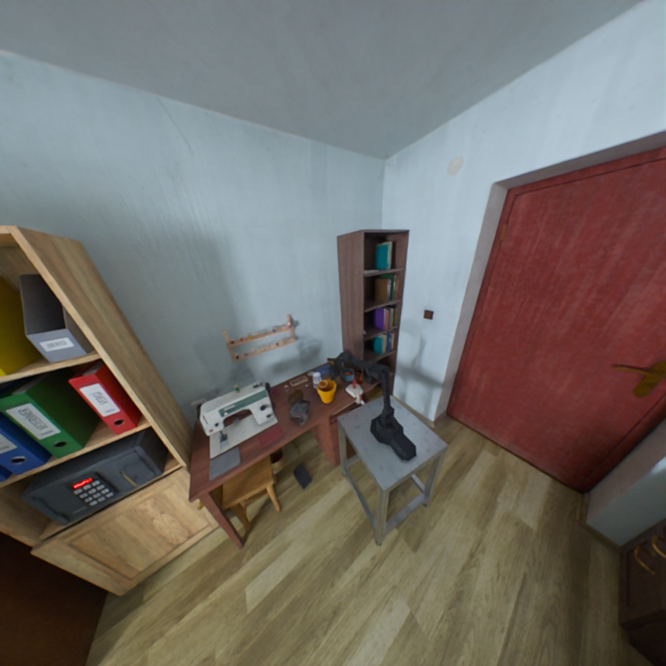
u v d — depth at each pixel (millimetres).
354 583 990
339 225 1408
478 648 801
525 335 1248
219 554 1136
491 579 963
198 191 908
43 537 745
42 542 745
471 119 991
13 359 605
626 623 765
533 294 1161
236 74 695
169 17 524
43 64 603
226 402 989
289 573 1042
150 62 629
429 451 964
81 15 503
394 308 1706
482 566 1005
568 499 1228
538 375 1253
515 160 907
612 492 1005
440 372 1592
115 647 880
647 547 851
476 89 869
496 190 1052
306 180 1174
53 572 846
